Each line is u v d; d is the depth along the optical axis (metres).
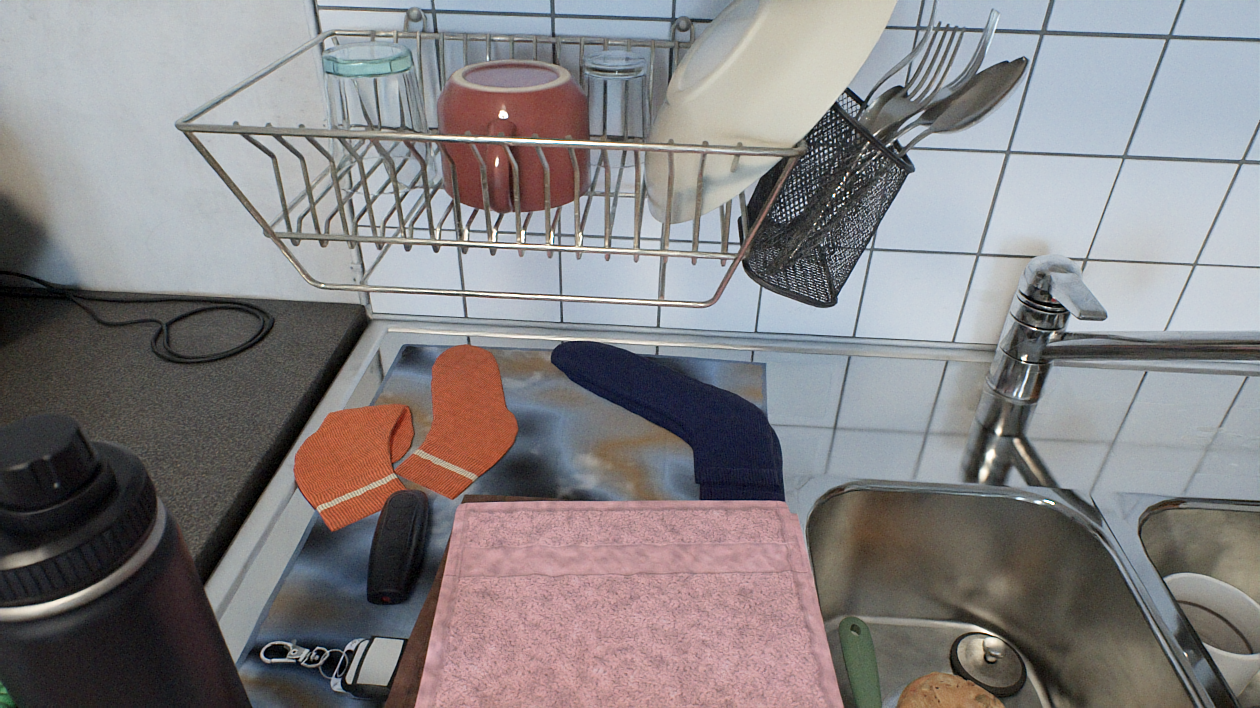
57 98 0.748
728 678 0.480
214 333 0.795
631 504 0.599
